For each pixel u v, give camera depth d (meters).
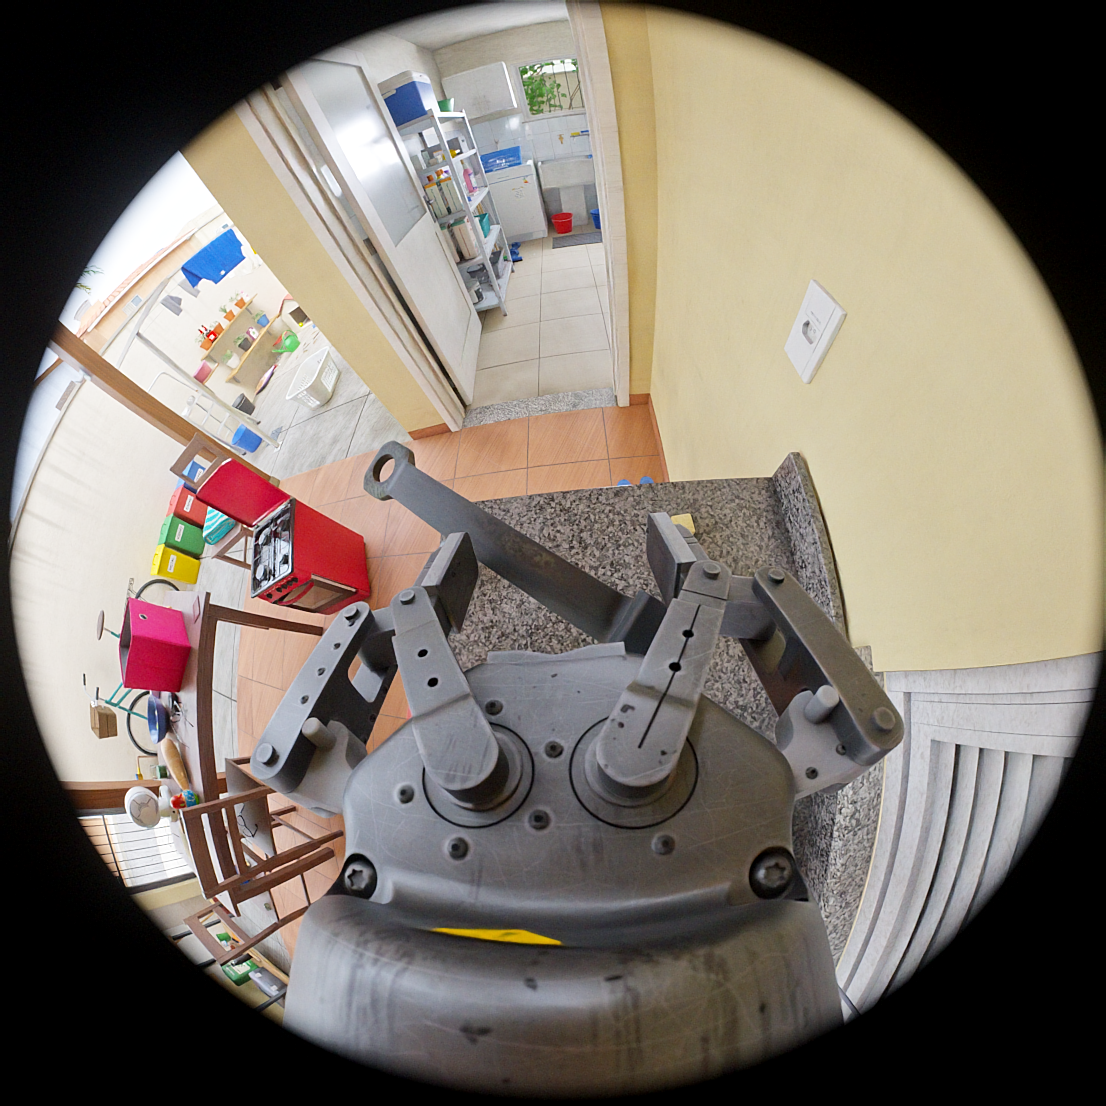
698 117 0.229
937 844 0.089
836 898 0.151
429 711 0.050
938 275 0.082
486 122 1.456
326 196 0.493
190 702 0.667
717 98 0.155
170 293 1.140
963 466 0.123
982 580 0.111
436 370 1.411
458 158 0.985
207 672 0.777
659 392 1.291
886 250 0.117
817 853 0.222
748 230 0.311
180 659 0.696
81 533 0.775
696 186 0.386
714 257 0.458
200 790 0.544
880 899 0.114
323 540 1.252
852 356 0.224
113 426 0.997
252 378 2.679
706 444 0.799
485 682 0.063
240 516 1.033
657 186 0.573
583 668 0.064
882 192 0.080
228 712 1.443
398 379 1.328
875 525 0.244
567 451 1.570
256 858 0.716
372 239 0.764
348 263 0.719
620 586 0.423
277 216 0.445
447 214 1.281
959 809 0.088
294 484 1.930
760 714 0.337
